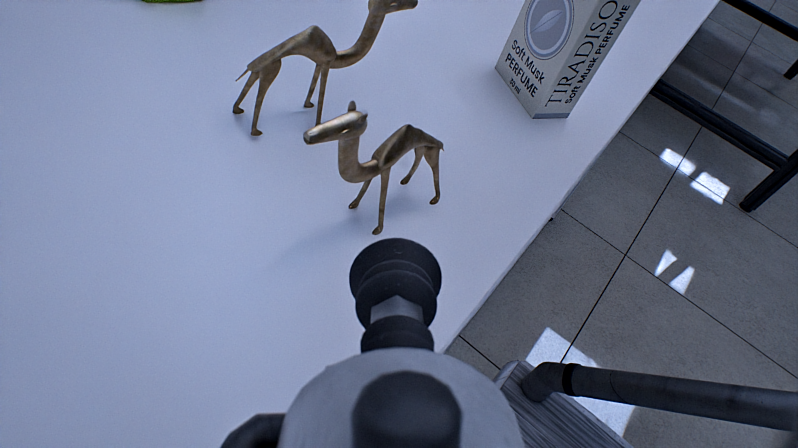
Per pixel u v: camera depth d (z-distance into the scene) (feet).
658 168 5.995
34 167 0.770
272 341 0.691
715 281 4.960
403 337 0.333
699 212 5.638
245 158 0.894
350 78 1.127
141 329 0.656
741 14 10.763
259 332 0.695
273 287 0.745
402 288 0.394
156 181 0.813
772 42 10.117
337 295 0.764
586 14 1.020
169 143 0.871
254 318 0.706
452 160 1.035
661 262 4.932
